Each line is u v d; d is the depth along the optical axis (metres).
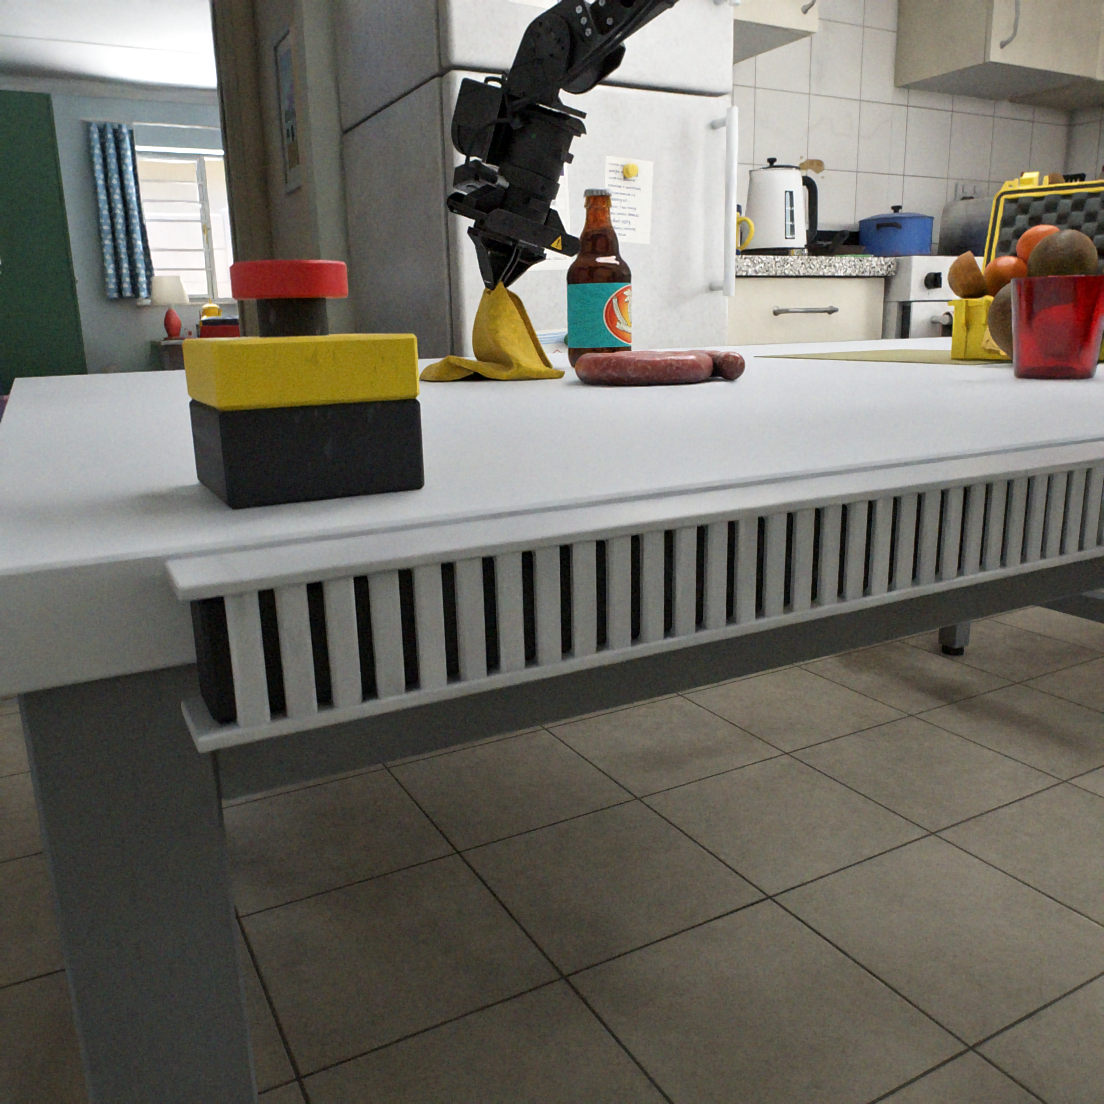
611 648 0.296
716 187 1.842
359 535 0.281
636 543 0.295
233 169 3.231
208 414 0.318
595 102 1.685
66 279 4.453
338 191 2.148
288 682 0.249
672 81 1.751
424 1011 1.119
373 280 2.023
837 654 2.258
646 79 1.725
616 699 0.351
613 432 0.491
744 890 1.341
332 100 2.102
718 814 1.548
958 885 1.338
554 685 0.337
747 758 1.740
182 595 0.230
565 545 0.285
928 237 2.647
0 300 4.344
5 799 1.651
